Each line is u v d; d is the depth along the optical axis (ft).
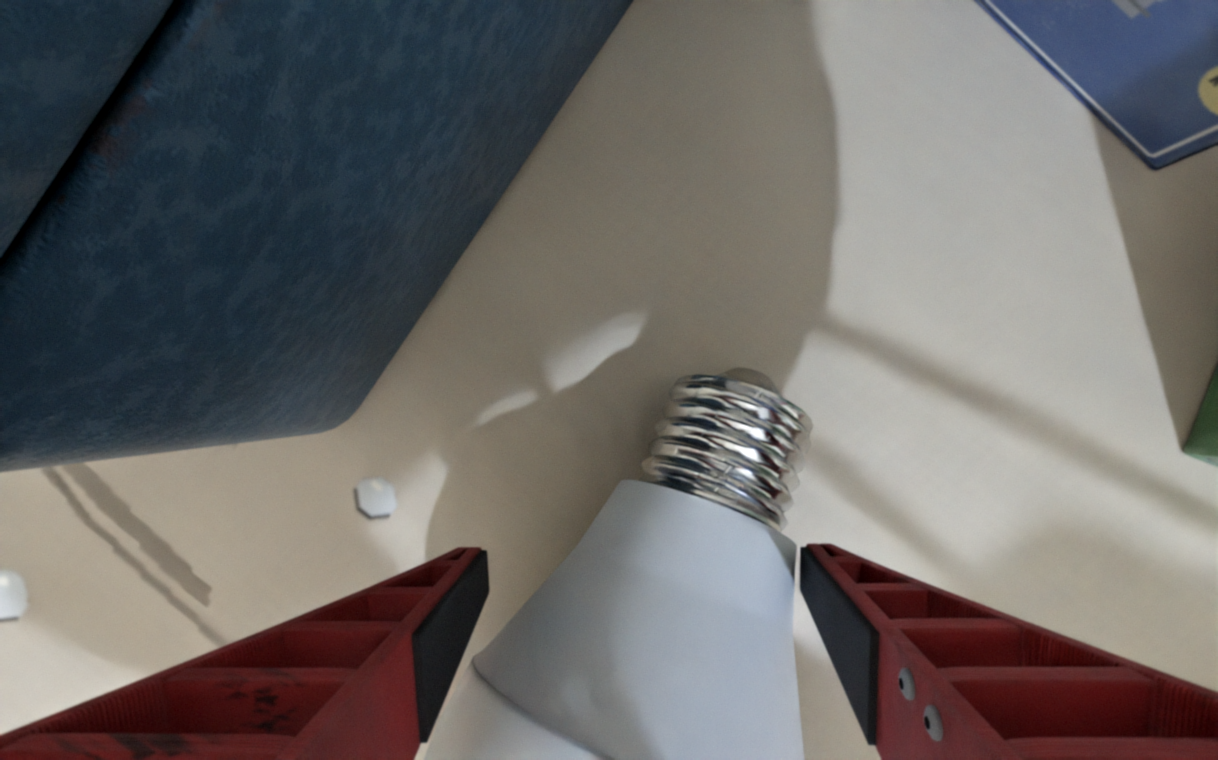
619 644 0.288
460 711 0.303
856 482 0.430
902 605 0.277
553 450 0.436
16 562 0.444
